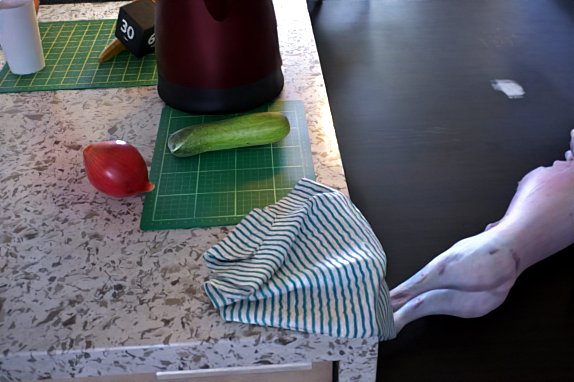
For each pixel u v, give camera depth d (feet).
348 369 2.261
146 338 2.153
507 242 6.070
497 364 5.729
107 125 3.261
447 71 10.264
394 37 11.347
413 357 5.811
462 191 7.754
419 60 10.600
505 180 7.911
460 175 8.015
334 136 3.130
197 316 2.226
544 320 6.121
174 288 2.336
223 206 2.695
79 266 2.439
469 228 7.209
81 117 3.331
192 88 3.237
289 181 2.826
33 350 2.124
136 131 3.208
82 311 2.257
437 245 6.997
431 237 7.103
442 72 10.241
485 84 9.890
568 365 5.704
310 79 3.610
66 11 4.508
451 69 10.317
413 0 12.726
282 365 2.240
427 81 10.010
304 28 4.178
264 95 3.350
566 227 6.468
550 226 6.374
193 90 3.242
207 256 2.440
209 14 3.043
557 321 6.108
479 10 12.242
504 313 6.202
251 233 2.510
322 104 3.382
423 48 10.962
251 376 2.373
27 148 3.106
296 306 2.227
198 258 2.460
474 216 7.374
